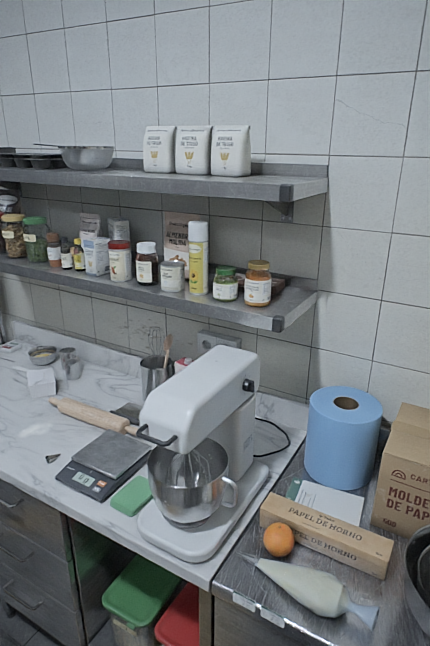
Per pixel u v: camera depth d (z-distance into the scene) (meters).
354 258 1.344
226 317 1.278
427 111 1.134
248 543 1.156
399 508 1.153
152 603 1.483
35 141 1.840
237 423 1.227
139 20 1.444
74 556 1.432
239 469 1.292
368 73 1.173
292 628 0.963
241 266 1.545
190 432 0.978
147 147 1.405
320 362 1.512
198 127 1.325
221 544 1.153
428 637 0.940
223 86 1.375
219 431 1.263
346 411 1.303
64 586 1.468
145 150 1.413
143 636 1.467
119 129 1.616
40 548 1.467
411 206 1.222
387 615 0.983
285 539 1.091
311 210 1.362
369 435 1.276
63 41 1.615
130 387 1.884
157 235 1.683
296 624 0.963
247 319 1.245
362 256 1.330
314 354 1.513
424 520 1.128
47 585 1.530
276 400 1.630
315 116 1.271
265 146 1.371
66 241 1.596
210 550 1.092
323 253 1.386
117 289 1.458
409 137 1.172
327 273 1.400
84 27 1.553
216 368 1.145
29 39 1.689
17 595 1.689
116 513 1.245
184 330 1.766
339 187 1.300
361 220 1.299
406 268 1.279
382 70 1.154
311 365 1.532
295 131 1.311
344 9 1.153
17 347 2.204
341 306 1.412
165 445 0.948
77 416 1.633
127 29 1.475
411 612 0.990
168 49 1.426
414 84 1.130
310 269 1.424
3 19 1.720
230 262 1.562
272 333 1.569
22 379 1.938
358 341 1.421
